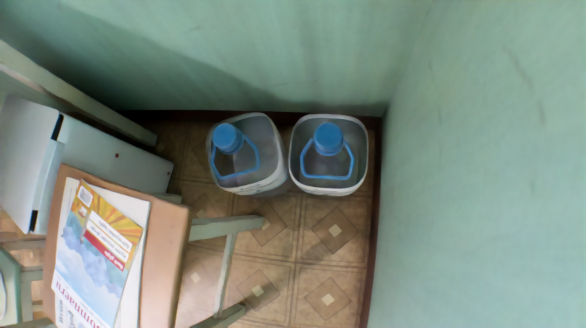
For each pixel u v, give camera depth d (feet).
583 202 0.232
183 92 2.020
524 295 0.323
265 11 1.095
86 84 1.885
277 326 2.139
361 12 1.040
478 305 0.468
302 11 1.079
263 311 2.192
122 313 0.927
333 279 2.205
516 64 0.416
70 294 0.959
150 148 2.762
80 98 1.640
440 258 0.754
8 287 1.040
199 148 2.683
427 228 0.920
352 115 2.201
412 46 1.209
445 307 0.635
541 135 0.347
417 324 0.814
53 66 1.529
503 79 0.472
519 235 0.384
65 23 1.060
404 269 1.128
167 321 0.919
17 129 1.253
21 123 1.257
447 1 0.743
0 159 1.224
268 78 1.722
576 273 0.216
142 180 2.163
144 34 1.256
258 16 1.131
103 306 0.930
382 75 1.530
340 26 1.152
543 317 0.255
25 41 1.141
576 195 0.249
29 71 1.121
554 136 0.311
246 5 1.060
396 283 1.217
